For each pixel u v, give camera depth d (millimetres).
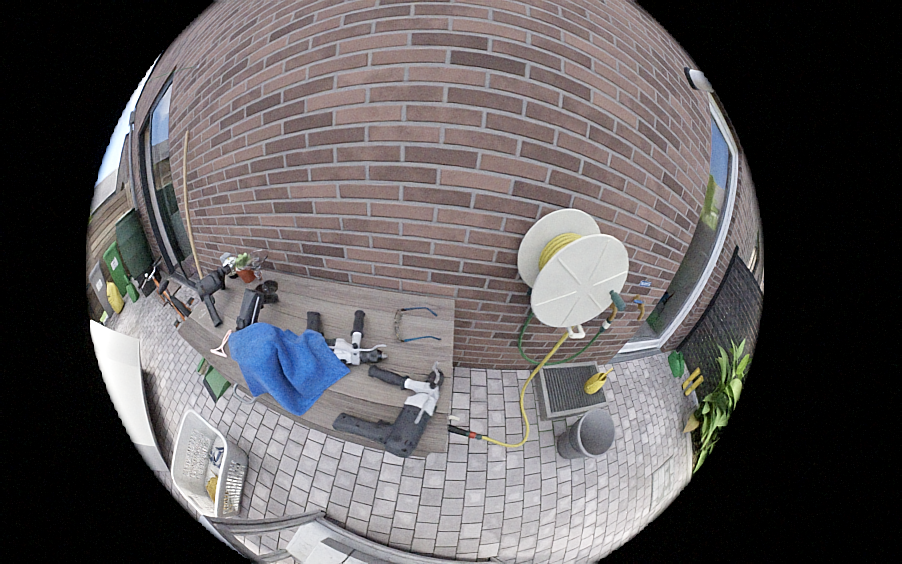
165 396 420
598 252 420
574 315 551
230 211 729
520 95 407
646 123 305
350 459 674
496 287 794
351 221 706
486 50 340
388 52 370
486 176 566
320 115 492
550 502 426
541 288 507
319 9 229
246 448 531
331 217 704
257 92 412
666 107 208
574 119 406
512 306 842
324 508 416
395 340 641
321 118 499
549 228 585
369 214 683
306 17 243
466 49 347
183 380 630
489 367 1147
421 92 444
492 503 499
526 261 665
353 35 326
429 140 526
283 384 398
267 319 636
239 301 679
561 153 479
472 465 687
